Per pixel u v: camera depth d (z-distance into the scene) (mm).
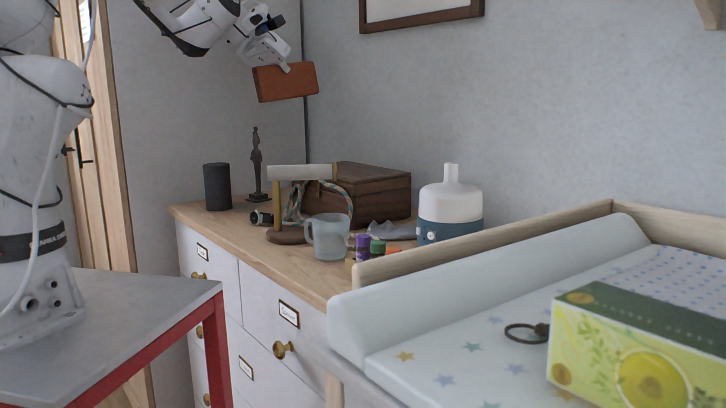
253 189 1635
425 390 434
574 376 418
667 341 353
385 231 1088
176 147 1473
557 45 950
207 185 1319
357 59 1450
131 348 700
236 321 1141
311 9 1602
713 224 746
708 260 680
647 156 849
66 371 636
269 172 1045
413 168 1328
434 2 1167
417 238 996
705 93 764
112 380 668
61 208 2521
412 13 1230
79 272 982
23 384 608
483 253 652
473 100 1134
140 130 1408
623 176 887
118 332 738
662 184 836
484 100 1109
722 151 757
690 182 800
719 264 666
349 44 1470
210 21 1210
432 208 940
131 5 1339
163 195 1475
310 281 848
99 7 1298
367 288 548
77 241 2452
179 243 1417
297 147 1700
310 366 876
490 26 1066
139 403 1737
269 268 918
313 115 1686
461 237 675
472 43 1111
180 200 1506
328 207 1191
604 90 891
